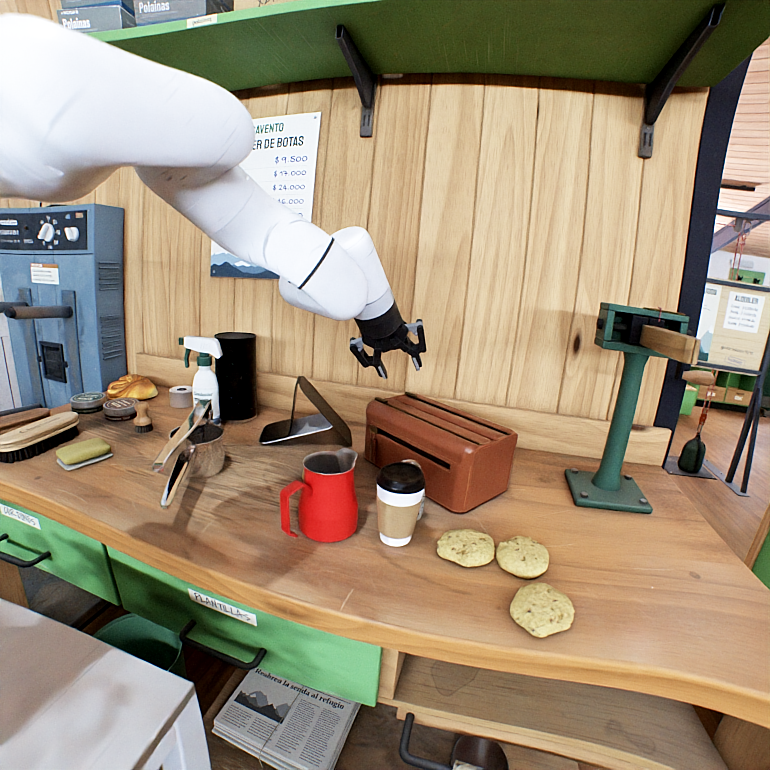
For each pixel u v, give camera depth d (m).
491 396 0.916
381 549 0.524
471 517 0.617
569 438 0.875
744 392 4.651
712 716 0.480
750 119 2.497
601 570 0.491
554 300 0.837
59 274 1.010
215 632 0.486
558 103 0.735
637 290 0.789
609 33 0.548
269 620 0.449
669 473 2.768
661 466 0.856
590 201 0.771
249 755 0.727
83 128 0.206
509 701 0.469
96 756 0.254
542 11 0.522
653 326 0.592
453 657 0.383
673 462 2.975
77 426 0.764
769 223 3.748
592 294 0.814
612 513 0.638
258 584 0.430
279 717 0.764
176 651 0.951
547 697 0.474
